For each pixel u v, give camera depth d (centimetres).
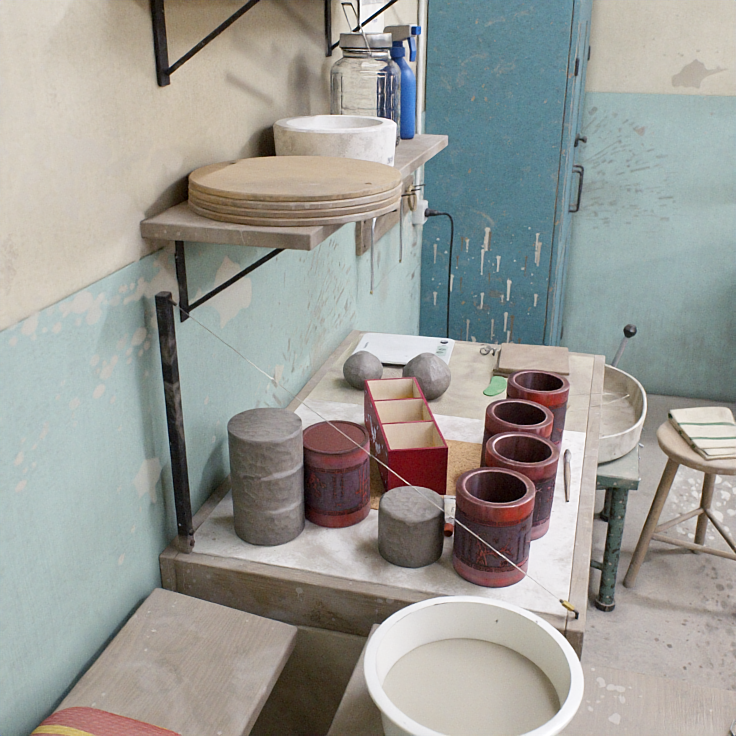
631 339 362.2
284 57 154.6
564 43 251.7
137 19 107.1
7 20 84.8
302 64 163.7
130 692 106.0
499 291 285.4
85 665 111.2
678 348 358.3
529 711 95.0
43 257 94.3
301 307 177.2
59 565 103.1
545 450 132.5
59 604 104.0
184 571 127.3
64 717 97.9
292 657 128.0
